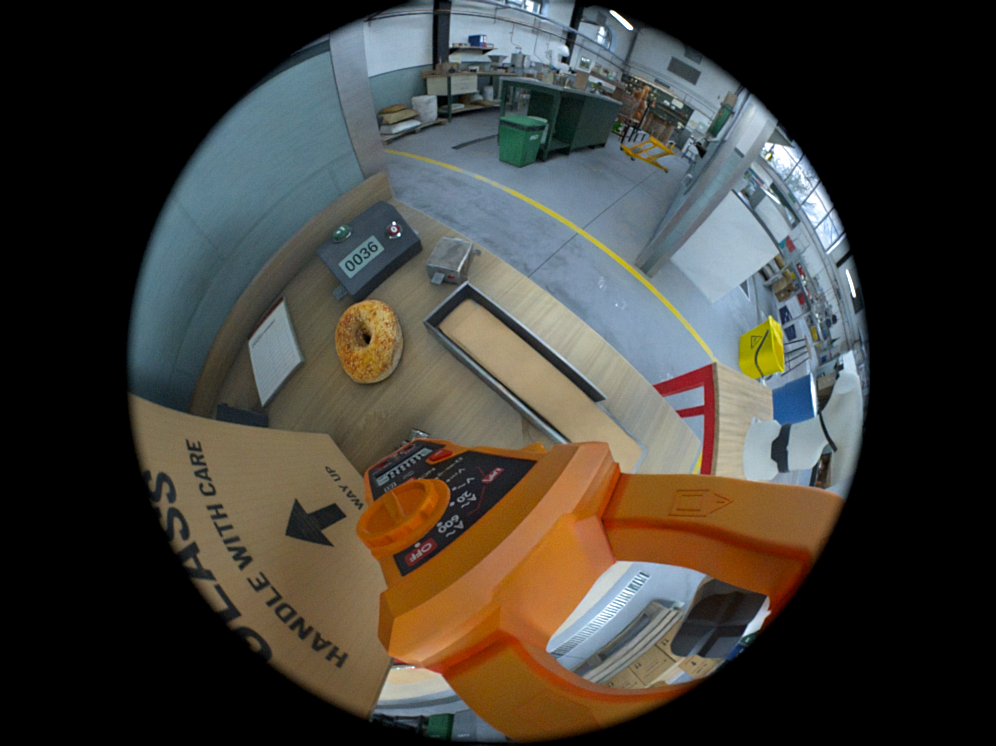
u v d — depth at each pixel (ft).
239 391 0.679
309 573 0.189
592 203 4.961
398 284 0.890
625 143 8.031
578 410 0.750
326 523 0.346
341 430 0.712
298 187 0.594
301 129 0.332
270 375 0.704
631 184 5.808
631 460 0.712
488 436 0.756
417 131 6.018
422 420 0.753
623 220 4.899
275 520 0.220
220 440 0.198
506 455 0.207
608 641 2.003
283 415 0.693
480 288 0.908
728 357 4.047
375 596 0.258
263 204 0.479
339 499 0.463
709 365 1.253
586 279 4.105
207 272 0.363
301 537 0.248
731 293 4.851
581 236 4.465
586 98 3.351
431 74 4.053
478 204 4.522
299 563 0.190
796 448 0.480
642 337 3.867
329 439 0.672
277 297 0.838
